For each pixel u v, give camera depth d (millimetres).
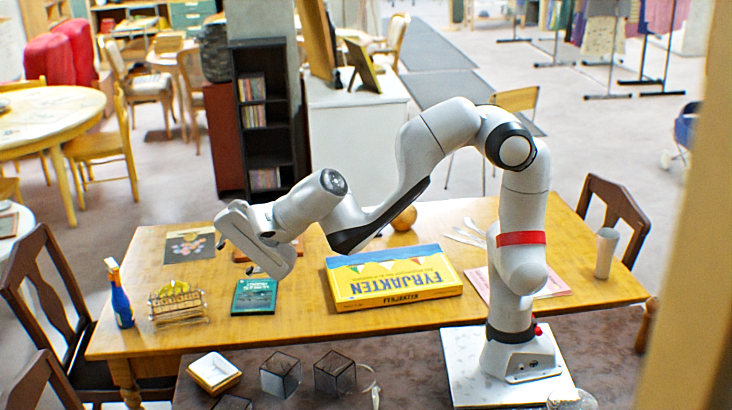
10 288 1820
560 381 1567
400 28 5641
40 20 9321
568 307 1867
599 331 1764
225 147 4279
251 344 1788
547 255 2139
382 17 11123
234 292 2013
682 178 4340
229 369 1631
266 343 1793
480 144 1320
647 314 1621
